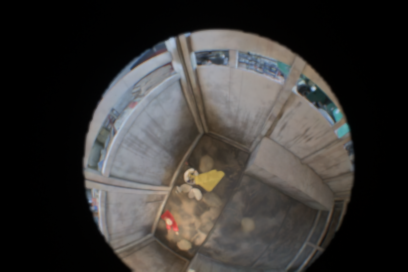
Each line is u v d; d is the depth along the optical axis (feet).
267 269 1.970
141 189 1.912
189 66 1.124
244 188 3.489
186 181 3.509
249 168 2.999
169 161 2.954
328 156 1.254
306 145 1.774
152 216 2.826
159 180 2.772
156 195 2.834
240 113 2.369
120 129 0.810
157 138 1.990
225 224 3.144
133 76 0.419
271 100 1.437
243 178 3.591
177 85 1.514
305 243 2.024
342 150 0.631
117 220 0.973
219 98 2.142
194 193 3.431
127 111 4.755
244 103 1.950
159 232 3.007
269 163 2.451
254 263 2.370
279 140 2.445
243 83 1.383
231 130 3.413
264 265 2.216
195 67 1.238
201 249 2.812
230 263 2.499
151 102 1.227
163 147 2.377
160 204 3.274
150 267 0.990
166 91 1.378
